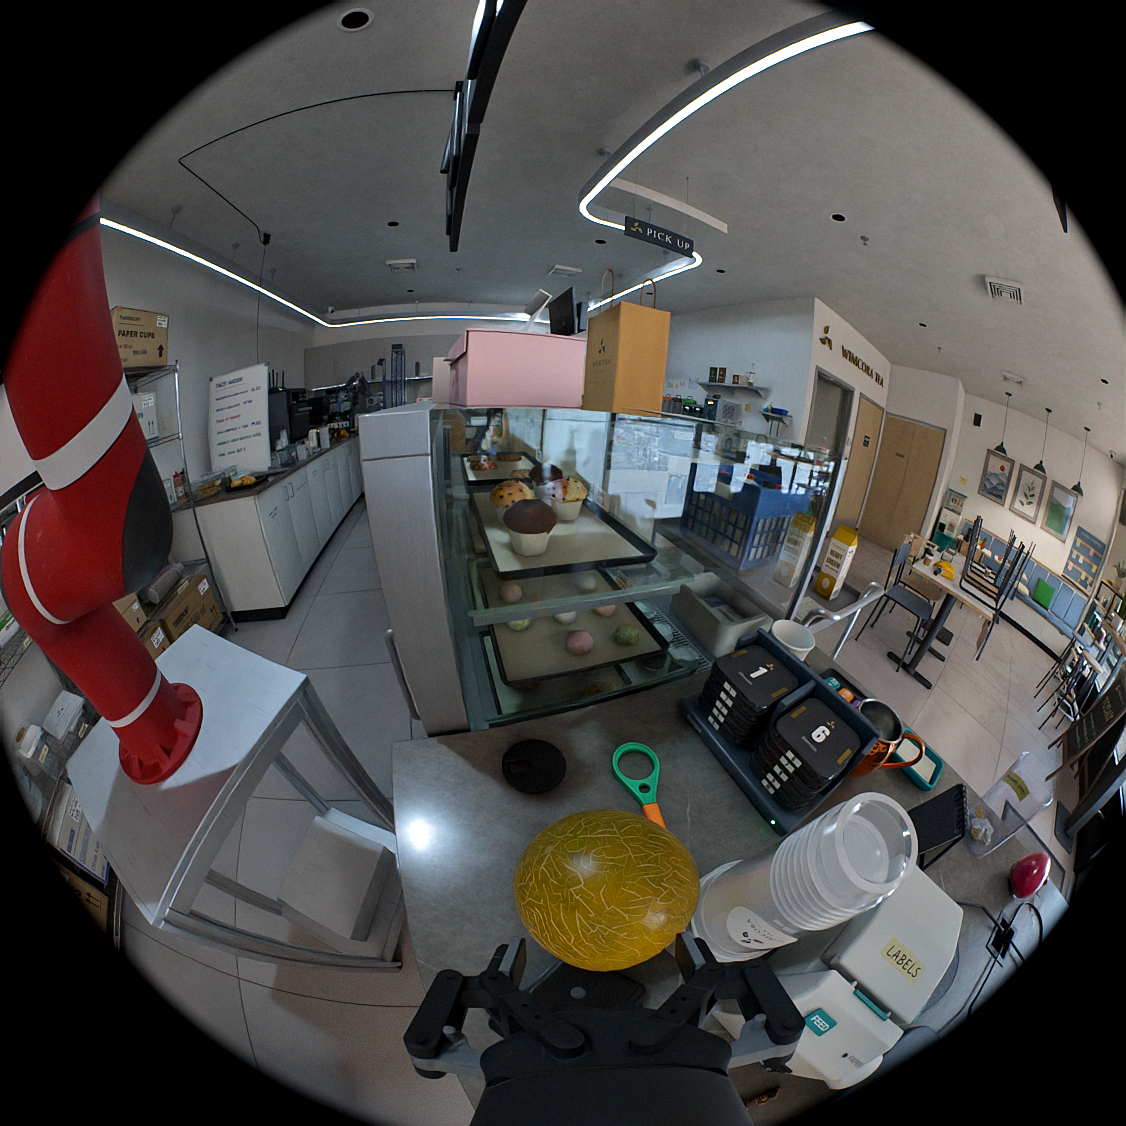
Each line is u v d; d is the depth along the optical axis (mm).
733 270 2402
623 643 608
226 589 1510
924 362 2489
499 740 402
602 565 460
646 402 745
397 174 960
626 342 666
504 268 2857
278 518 1716
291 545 1907
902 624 2174
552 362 317
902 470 3548
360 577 2368
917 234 674
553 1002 110
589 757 390
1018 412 1646
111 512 86
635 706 472
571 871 166
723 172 998
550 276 3137
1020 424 1669
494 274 3029
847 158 466
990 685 1276
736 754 364
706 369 4206
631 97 506
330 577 2315
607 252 2385
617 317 655
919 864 156
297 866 476
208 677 329
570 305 1153
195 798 163
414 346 3865
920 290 1203
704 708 438
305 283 2143
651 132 608
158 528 148
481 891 222
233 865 445
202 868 108
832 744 274
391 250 2014
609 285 3339
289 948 154
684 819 309
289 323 2603
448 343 4024
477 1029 81
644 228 1274
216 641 402
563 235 2079
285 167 488
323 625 1806
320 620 1843
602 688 715
